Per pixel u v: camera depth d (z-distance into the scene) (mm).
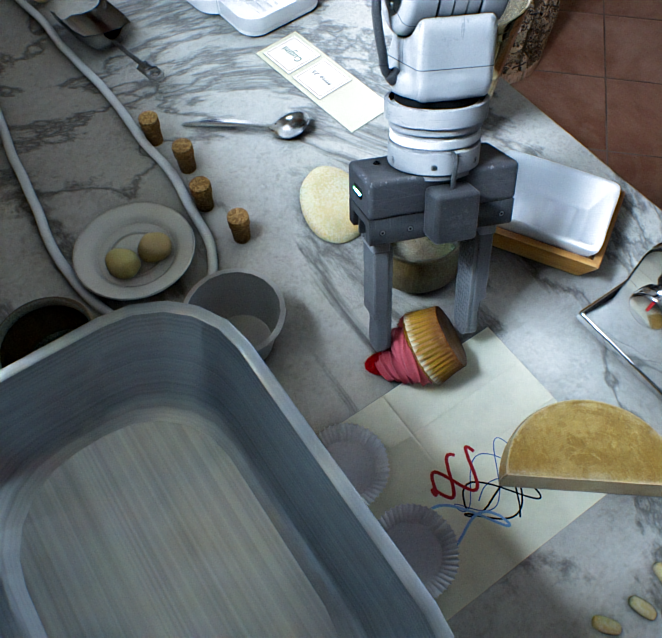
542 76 2013
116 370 331
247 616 296
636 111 1935
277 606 297
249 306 590
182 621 295
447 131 421
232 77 756
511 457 503
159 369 336
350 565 284
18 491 322
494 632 471
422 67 395
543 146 697
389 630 272
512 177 463
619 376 567
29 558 309
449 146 428
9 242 646
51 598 300
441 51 392
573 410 522
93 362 323
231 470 328
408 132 428
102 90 736
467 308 534
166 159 696
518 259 627
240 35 791
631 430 515
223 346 317
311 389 565
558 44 2083
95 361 323
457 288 545
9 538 312
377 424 548
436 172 436
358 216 487
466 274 524
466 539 502
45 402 319
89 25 803
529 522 508
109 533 314
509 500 516
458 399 558
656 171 1822
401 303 605
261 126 709
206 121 714
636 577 487
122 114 717
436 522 500
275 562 307
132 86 751
